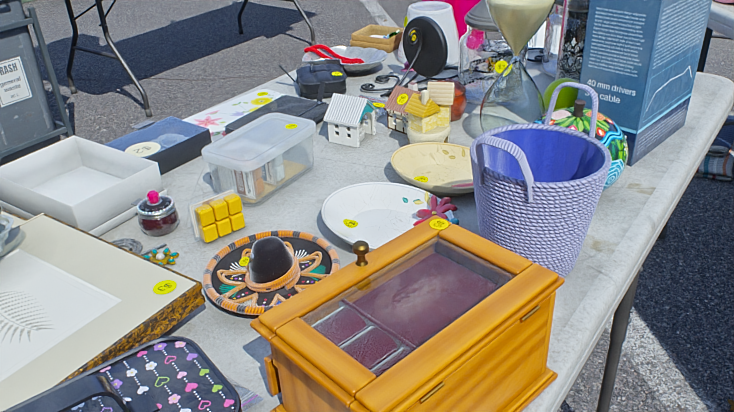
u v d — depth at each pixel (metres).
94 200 0.773
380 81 1.202
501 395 0.507
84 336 0.560
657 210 0.790
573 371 0.594
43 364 0.532
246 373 0.581
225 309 0.660
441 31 1.117
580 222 0.629
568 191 0.595
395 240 0.558
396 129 1.018
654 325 1.685
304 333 0.461
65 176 0.913
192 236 0.782
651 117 0.879
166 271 0.637
